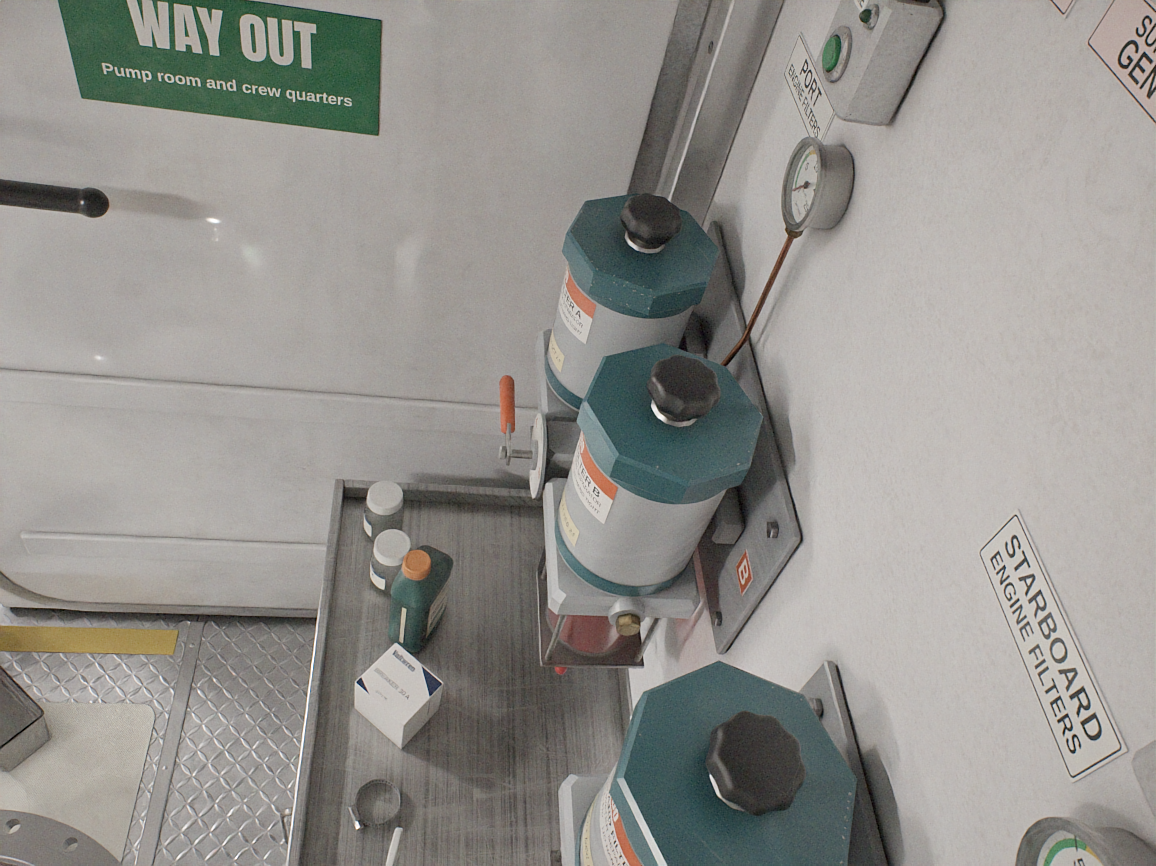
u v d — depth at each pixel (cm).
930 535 54.5
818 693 65.1
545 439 89.2
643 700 56.1
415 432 138.1
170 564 161.3
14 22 87.5
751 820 52.5
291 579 167.9
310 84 94.1
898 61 58.5
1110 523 40.8
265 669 171.6
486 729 116.0
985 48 52.5
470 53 92.9
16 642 166.0
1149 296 39.6
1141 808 38.1
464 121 98.7
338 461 142.2
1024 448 46.8
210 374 125.7
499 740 115.4
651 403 72.4
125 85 92.8
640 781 52.7
